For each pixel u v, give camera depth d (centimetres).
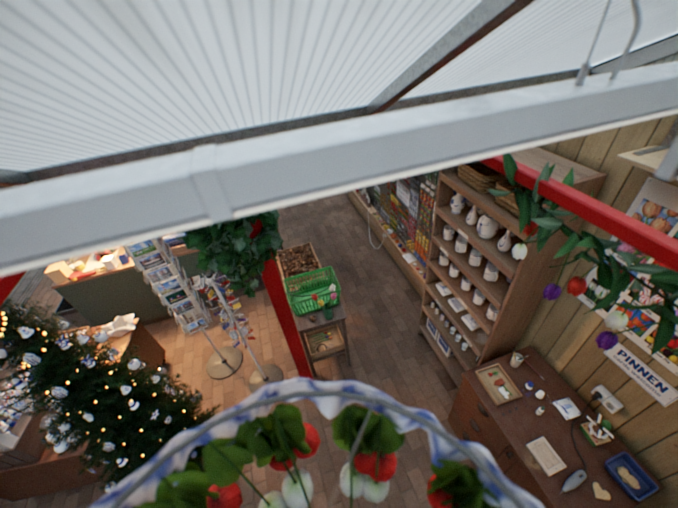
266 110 82.5
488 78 105.3
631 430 146.7
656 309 122.1
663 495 139.1
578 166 132.9
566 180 77.5
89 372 153.9
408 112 34.9
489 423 176.1
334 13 42.0
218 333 337.2
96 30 33.6
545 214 80.6
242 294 379.1
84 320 344.3
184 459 38.4
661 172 30.0
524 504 30.5
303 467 230.9
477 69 89.8
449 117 32.3
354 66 64.5
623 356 140.7
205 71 50.5
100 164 87.6
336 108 99.1
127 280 309.1
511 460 163.5
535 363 187.0
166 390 178.8
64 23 31.2
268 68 55.3
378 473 52.4
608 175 126.3
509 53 80.4
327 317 237.0
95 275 294.3
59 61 37.6
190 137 92.1
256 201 30.4
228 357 309.8
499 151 37.3
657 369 127.9
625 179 120.7
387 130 30.7
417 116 33.5
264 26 41.2
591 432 149.5
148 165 29.0
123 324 264.7
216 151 30.3
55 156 77.5
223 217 30.1
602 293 142.8
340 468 228.3
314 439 55.6
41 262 27.5
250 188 29.3
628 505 131.7
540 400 170.0
